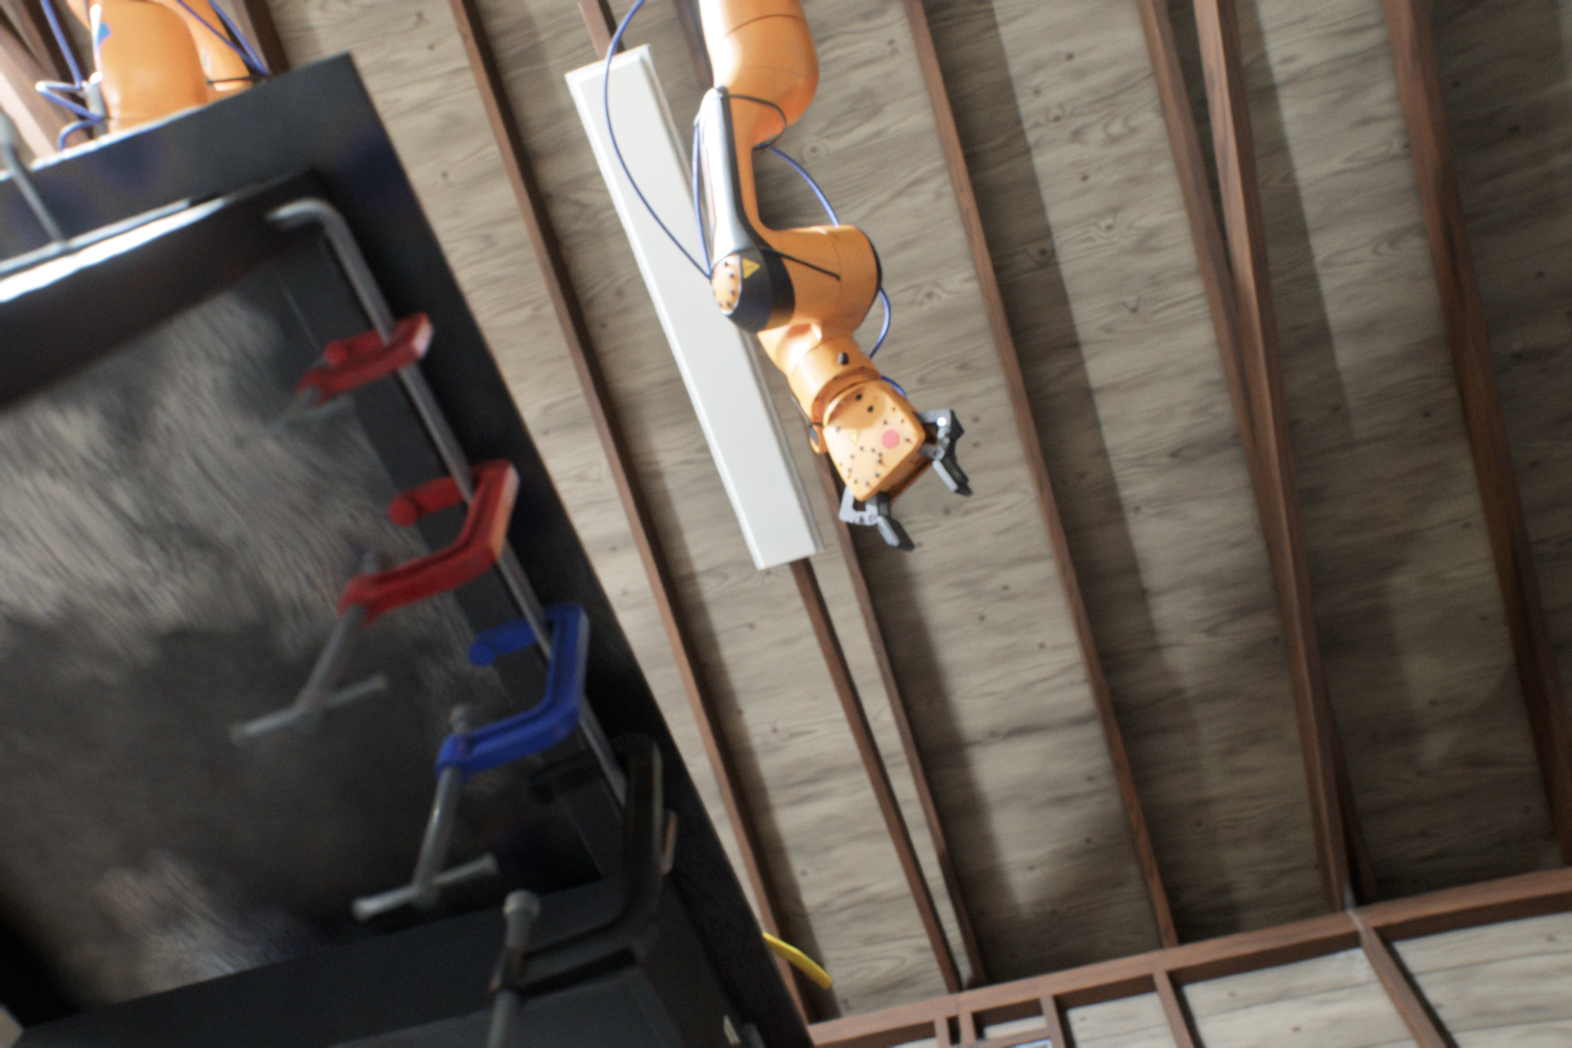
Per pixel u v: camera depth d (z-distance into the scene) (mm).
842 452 1153
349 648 579
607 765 838
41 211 653
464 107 3332
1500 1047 2991
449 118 3343
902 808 3642
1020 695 3524
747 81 1135
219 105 716
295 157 730
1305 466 3295
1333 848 3254
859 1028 3557
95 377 802
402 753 956
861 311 1180
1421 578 3326
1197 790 3528
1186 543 3375
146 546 865
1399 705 3409
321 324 740
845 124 3232
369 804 982
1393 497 3287
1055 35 3129
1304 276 3189
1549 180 3079
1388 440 3256
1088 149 3179
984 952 3715
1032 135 3187
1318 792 3214
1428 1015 3109
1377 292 3178
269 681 923
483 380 799
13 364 443
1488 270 3138
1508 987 3115
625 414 3470
